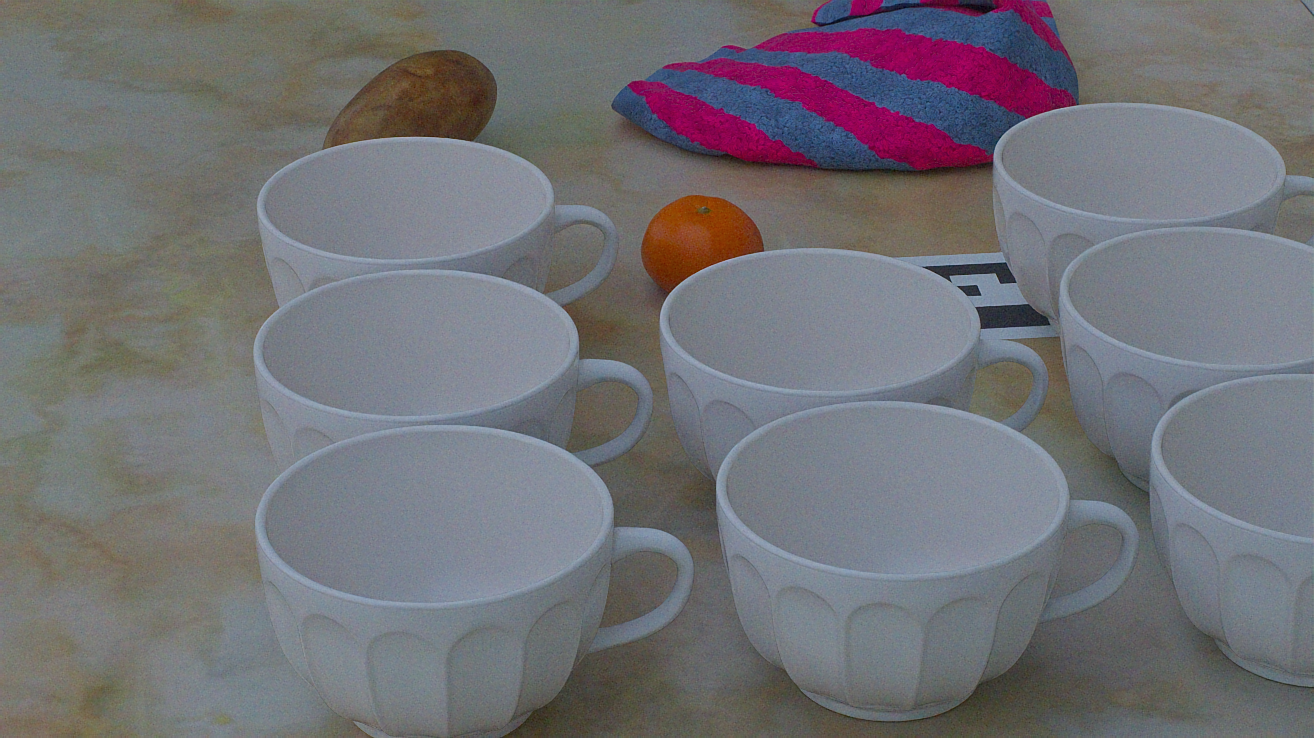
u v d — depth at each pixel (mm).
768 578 1058
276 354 1198
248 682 1116
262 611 1157
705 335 1238
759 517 1126
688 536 1203
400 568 1134
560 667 1064
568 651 1061
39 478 1241
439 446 1126
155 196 1469
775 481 1131
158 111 1555
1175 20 1661
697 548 1196
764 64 1542
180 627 1147
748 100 1508
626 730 1091
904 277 1241
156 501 1226
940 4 1535
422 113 1449
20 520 1213
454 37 1639
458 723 1056
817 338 1260
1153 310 1275
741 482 1113
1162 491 1098
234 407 1292
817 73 1517
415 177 1348
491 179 1338
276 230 1265
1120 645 1138
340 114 1452
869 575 1038
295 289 1271
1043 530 1103
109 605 1160
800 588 1051
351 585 1124
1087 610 1158
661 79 1557
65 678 1118
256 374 1169
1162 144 1378
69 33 1643
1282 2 1684
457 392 1244
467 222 1349
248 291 1384
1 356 1330
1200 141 1370
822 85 1510
